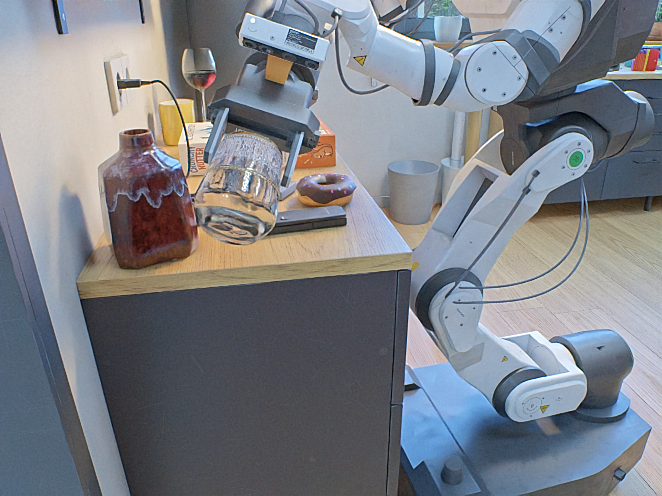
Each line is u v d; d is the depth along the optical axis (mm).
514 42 628
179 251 658
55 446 508
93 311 631
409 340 1866
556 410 1178
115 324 643
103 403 678
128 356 665
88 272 632
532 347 1302
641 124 959
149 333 657
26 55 516
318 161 1038
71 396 532
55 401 489
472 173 1033
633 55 881
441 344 1034
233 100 541
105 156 796
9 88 471
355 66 677
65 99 628
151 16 1368
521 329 1920
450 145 3033
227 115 555
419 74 664
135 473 748
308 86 582
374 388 761
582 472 1113
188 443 742
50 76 581
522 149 951
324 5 614
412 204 2793
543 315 2005
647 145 2760
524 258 2465
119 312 638
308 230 746
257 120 560
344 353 725
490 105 676
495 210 953
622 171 2799
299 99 569
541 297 2130
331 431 781
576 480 1097
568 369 1176
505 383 1152
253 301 665
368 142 2937
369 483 843
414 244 2625
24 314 445
